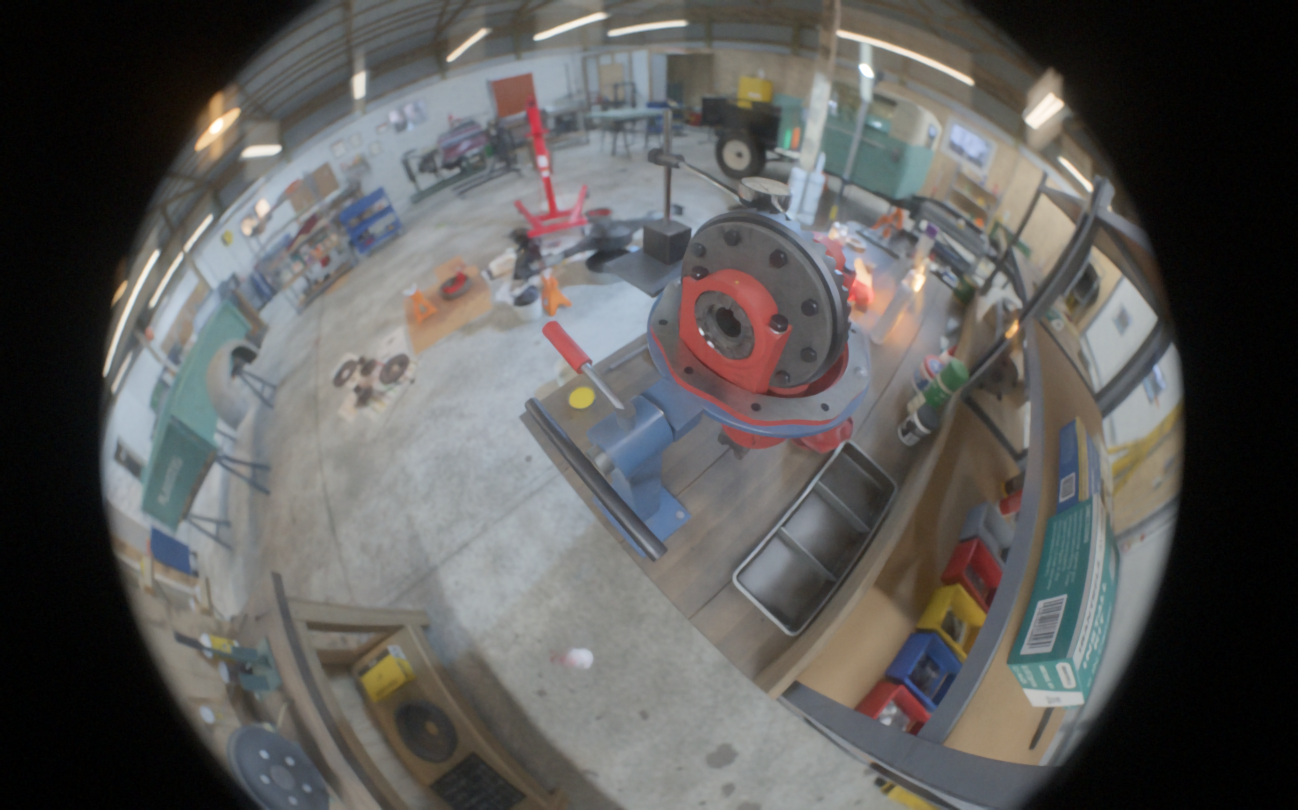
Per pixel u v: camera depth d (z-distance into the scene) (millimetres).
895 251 1103
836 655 435
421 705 785
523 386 1854
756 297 251
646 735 964
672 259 451
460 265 2652
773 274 248
